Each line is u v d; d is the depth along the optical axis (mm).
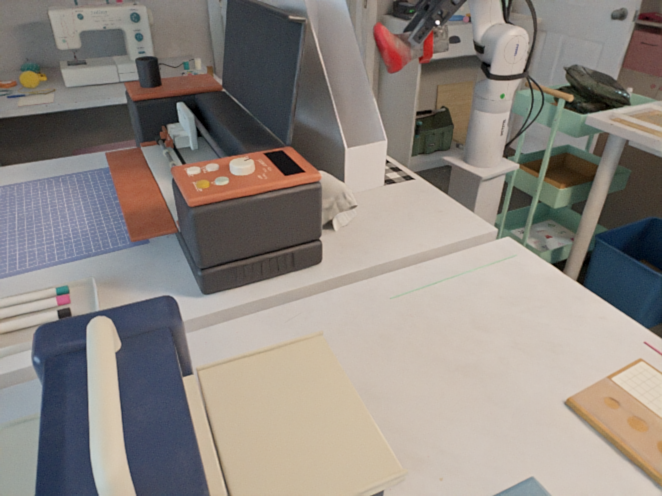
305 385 459
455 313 641
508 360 573
